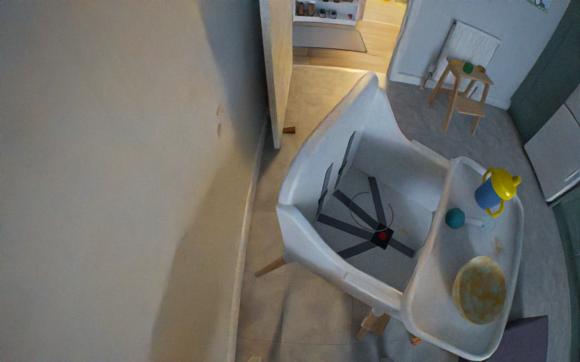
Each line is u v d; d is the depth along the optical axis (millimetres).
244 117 965
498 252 371
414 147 510
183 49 398
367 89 365
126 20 215
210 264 662
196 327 525
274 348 869
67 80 152
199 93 516
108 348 202
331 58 1964
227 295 827
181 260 478
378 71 1887
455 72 1277
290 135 1463
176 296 440
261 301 979
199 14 420
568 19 625
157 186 382
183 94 440
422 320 316
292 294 1000
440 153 1430
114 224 264
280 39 1044
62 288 152
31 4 63
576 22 554
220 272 754
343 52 2036
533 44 1064
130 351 249
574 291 770
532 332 610
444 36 1346
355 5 2171
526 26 963
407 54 1577
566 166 975
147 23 263
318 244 349
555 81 1017
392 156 573
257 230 1153
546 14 765
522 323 665
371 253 573
